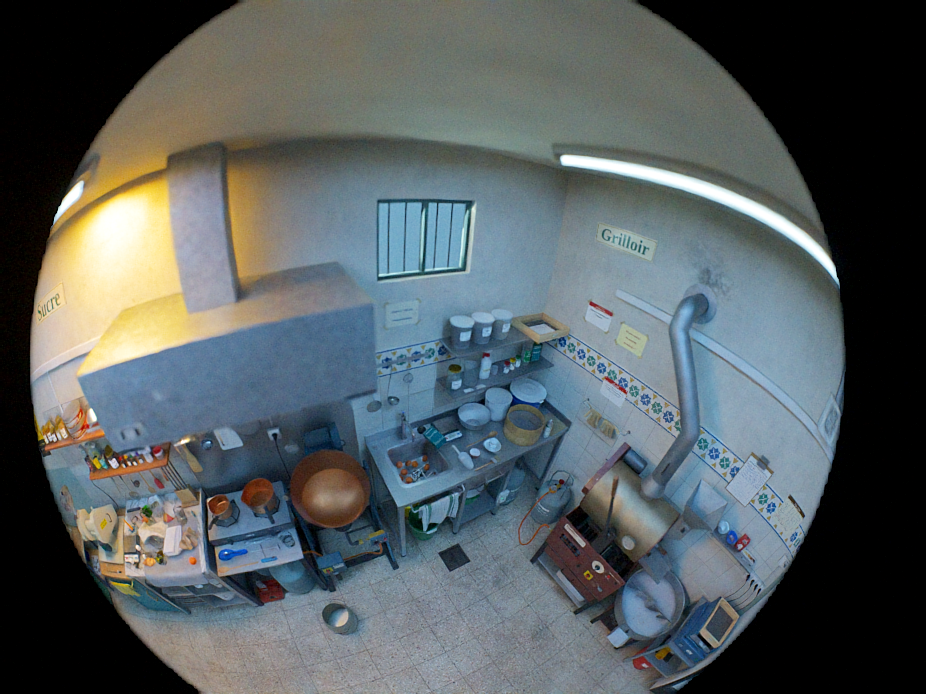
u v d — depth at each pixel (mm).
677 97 213
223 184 832
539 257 2151
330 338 1034
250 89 324
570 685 1245
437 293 1893
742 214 816
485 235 1841
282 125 684
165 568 1072
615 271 1807
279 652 1383
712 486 1342
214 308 976
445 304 1964
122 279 923
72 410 820
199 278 902
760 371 1039
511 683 1345
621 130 489
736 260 1062
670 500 1641
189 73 166
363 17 170
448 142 1259
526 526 2571
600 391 2119
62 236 524
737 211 819
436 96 502
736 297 1116
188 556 1212
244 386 948
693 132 306
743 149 233
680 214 1289
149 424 794
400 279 1736
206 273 909
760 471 1019
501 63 294
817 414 647
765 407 1017
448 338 2083
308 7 125
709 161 414
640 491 1525
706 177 490
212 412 922
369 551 2293
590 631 1645
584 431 2324
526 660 1508
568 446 2512
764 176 267
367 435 2195
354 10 151
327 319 994
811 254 468
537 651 1565
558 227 2093
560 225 2092
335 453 1661
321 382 1100
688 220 1257
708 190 509
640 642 1427
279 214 1232
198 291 921
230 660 1153
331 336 1032
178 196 717
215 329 842
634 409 1872
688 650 820
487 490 2816
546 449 2775
